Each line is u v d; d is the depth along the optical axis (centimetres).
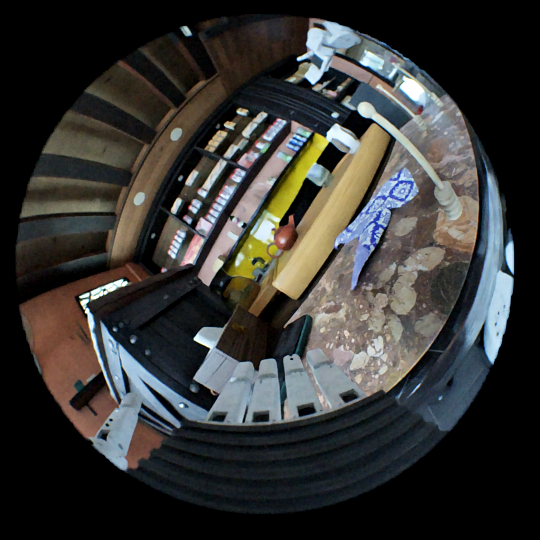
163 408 29.6
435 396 10.7
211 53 46.3
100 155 70.9
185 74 70.6
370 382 7.1
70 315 60.1
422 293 7.3
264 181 194.9
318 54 14.8
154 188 162.9
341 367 10.9
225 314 71.0
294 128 162.0
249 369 10.8
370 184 28.5
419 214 10.3
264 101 137.6
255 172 181.9
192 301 65.0
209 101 122.2
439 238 7.0
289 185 192.3
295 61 113.0
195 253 190.1
